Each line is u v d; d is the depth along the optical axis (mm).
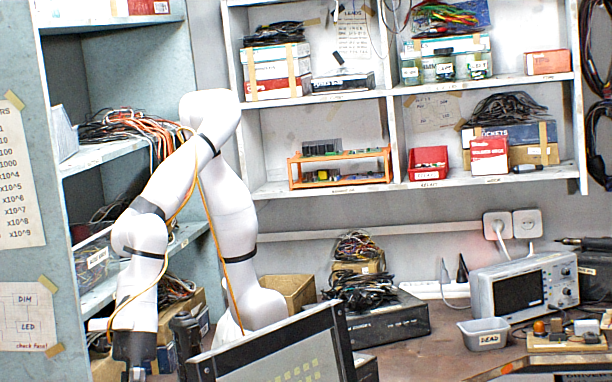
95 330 1565
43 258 1904
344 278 2561
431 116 2848
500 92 2793
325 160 2739
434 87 2620
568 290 2583
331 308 1239
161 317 2504
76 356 1931
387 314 2487
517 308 2532
